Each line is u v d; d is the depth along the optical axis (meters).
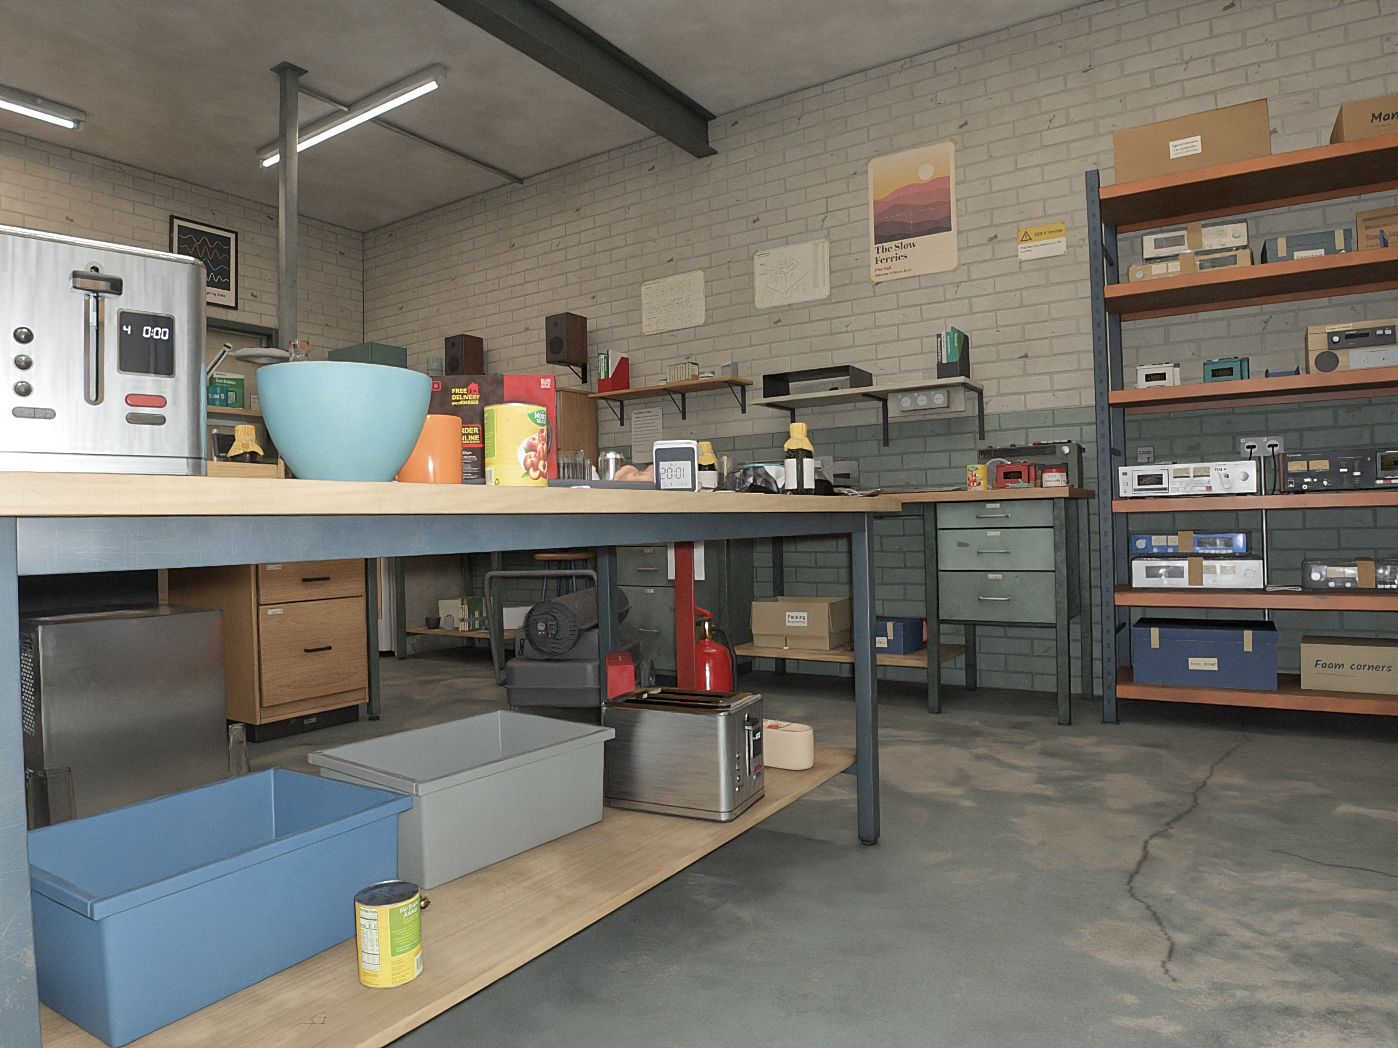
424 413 0.947
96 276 0.689
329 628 3.261
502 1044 1.232
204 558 0.741
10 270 0.659
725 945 1.524
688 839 1.487
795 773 1.867
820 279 4.213
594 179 4.991
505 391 1.471
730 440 4.502
